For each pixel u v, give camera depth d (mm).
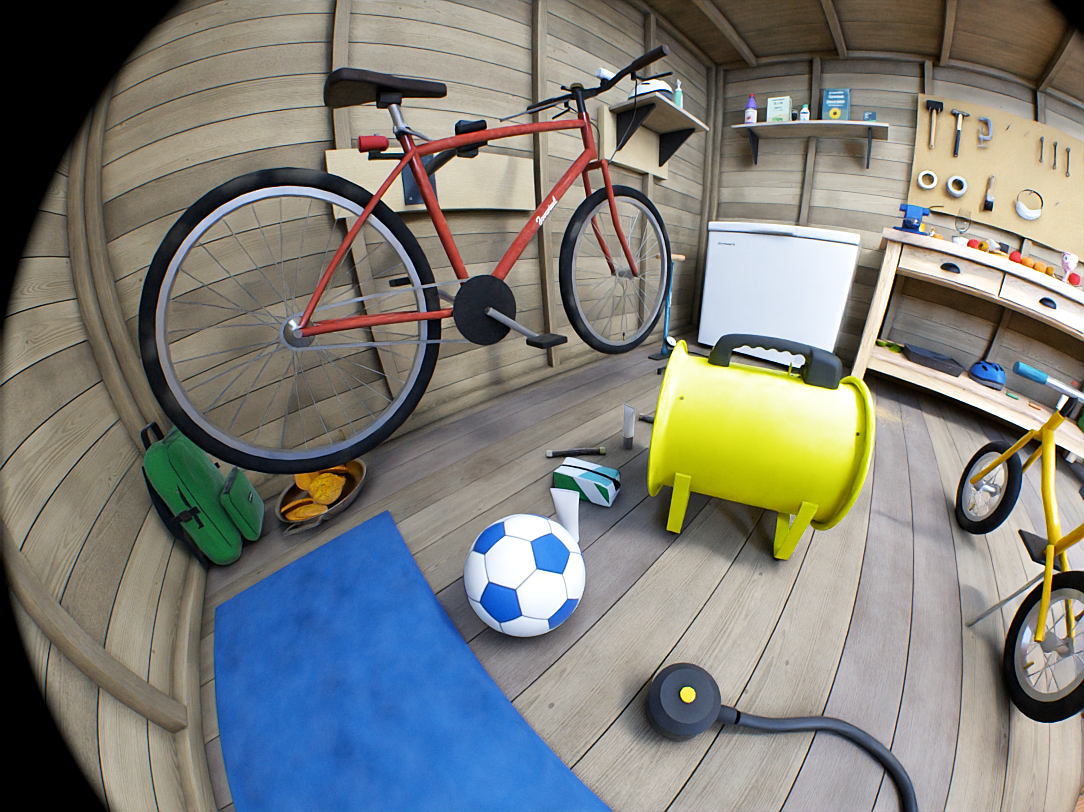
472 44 642
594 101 1106
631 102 1054
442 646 478
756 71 1349
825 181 1520
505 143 957
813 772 308
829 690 412
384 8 373
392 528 710
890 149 1154
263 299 617
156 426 378
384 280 892
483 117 842
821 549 678
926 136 943
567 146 1147
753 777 319
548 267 1337
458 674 440
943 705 332
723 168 1900
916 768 264
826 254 1335
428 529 730
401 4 396
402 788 275
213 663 326
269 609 461
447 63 637
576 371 1684
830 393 525
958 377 1228
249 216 484
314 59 356
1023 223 790
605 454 1021
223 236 449
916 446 1076
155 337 236
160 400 269
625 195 942
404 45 507
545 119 972
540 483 896
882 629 488
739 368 601
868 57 872
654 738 381
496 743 356
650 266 1937
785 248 1461
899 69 817
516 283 1300
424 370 702
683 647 508
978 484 623
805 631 512
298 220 601
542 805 290
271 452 482
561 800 298
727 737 374
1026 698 236
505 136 587
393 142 688
